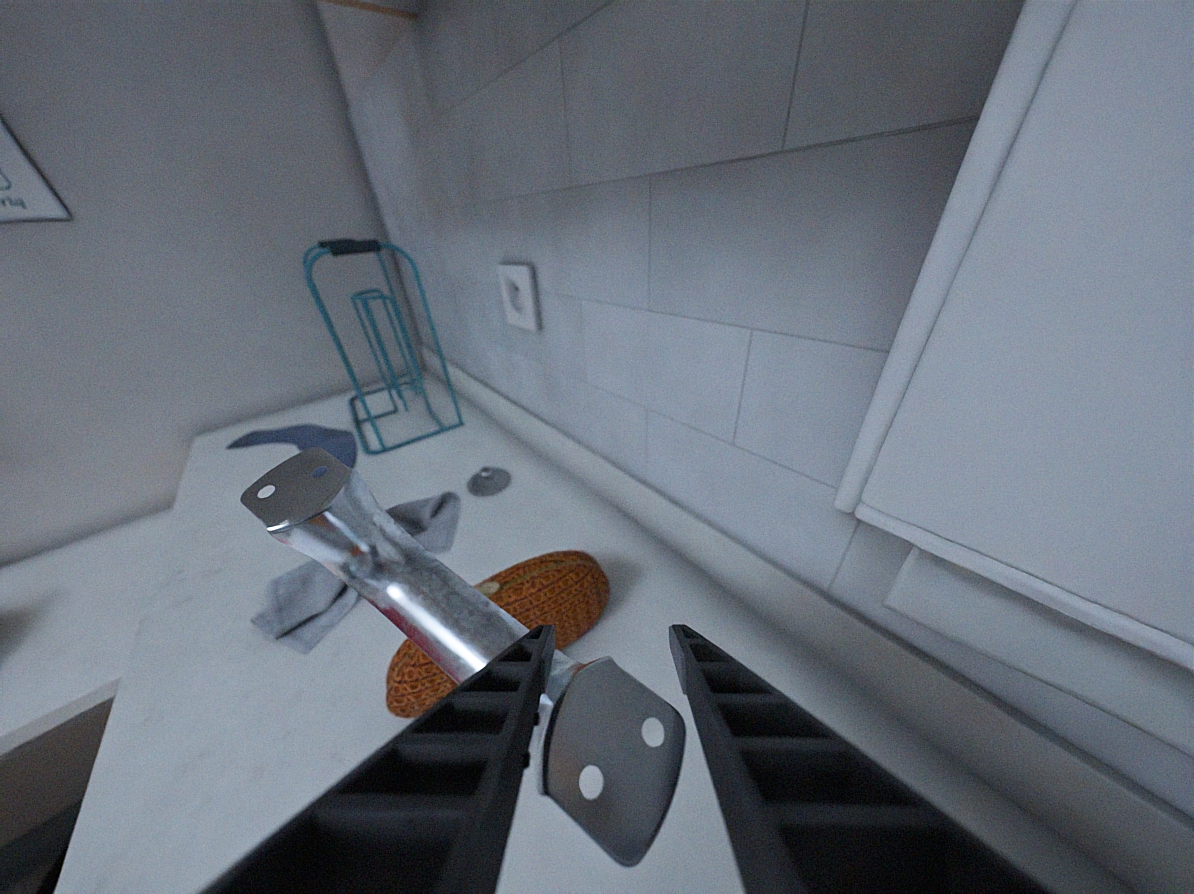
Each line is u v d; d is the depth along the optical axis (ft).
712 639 1.116
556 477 1.862
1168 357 0.263
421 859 0.172
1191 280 0.246
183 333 2.380
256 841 0.820
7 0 1.679
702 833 0.778
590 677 0.309
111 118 1.942
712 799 0.820
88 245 2.039
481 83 1.269
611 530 1.526
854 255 0.654
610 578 1.327
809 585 0.996
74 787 2.926
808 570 0.990
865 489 0.461
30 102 1.794
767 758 0.205
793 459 0.898
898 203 0.586
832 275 0.691
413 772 0.215
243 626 1.276
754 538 1.096
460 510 1.703
